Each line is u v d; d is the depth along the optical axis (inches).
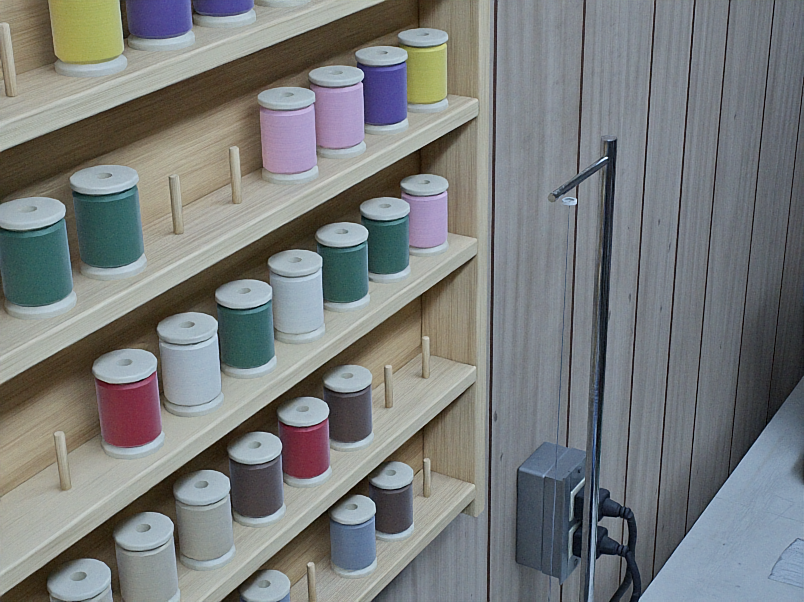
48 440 26.65
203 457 31.12
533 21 41.70
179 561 30.25
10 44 22.46
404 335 37.94
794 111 68.24
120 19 23.98
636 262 53.67
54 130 22.61
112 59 23.92
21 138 22.00
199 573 29.85
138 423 26.66
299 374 30.45
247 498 31.08
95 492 25.89
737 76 59.47
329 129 30.77
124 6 25.93
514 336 45.35
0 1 23.37
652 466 60.79
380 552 36.80
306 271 30.49
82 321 24.11
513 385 46.12
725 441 70.18
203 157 28.87
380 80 31.90
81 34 23.43
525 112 42.55
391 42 34.20
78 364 26.93
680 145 55.15
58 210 23.61
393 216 33.33
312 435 32.26
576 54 44.85
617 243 51.52
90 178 24.98
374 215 33.32
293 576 35.58
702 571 60.02
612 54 47.37
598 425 42.36
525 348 46.32
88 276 25.40
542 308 46.83
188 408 28.31
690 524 67.90
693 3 53.03
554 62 43.57
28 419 26.06
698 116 56.26
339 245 31.88
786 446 69.09
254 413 29.29
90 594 26.43
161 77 24.53
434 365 38.17
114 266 25.27
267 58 30.03
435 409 36.48
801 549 61.29
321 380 34.74
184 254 26.33
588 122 46.84
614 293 52.34
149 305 28.39
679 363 60.99
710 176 59.20
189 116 28.21
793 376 79.77
